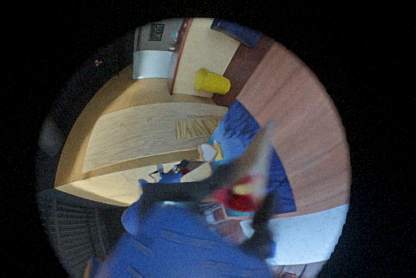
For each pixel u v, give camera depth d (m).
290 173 0.236
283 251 0.324
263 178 0.074
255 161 0.054
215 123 1.188
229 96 1.450
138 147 0.890
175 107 1.246
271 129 0.064
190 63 1.021
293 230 0.296
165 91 1.584
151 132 0.988
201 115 1.239
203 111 1.348
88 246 1.234
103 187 0.990
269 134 0.062
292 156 0.219
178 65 0.973
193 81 1.436
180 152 1.093
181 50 0.694
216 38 0.500
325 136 0.087
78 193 0.818
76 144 0.680
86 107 0.891
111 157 0.782
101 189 1.022
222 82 1.224
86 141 0.754
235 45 0.593
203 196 0.064
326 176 0.105
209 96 1.895
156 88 1.571
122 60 2.371
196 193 0.064
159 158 0.991
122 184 1.126
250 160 0.068
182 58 0.893
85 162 0.673
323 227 0.130
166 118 1.117
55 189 0.422
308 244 0.183
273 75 0.154
